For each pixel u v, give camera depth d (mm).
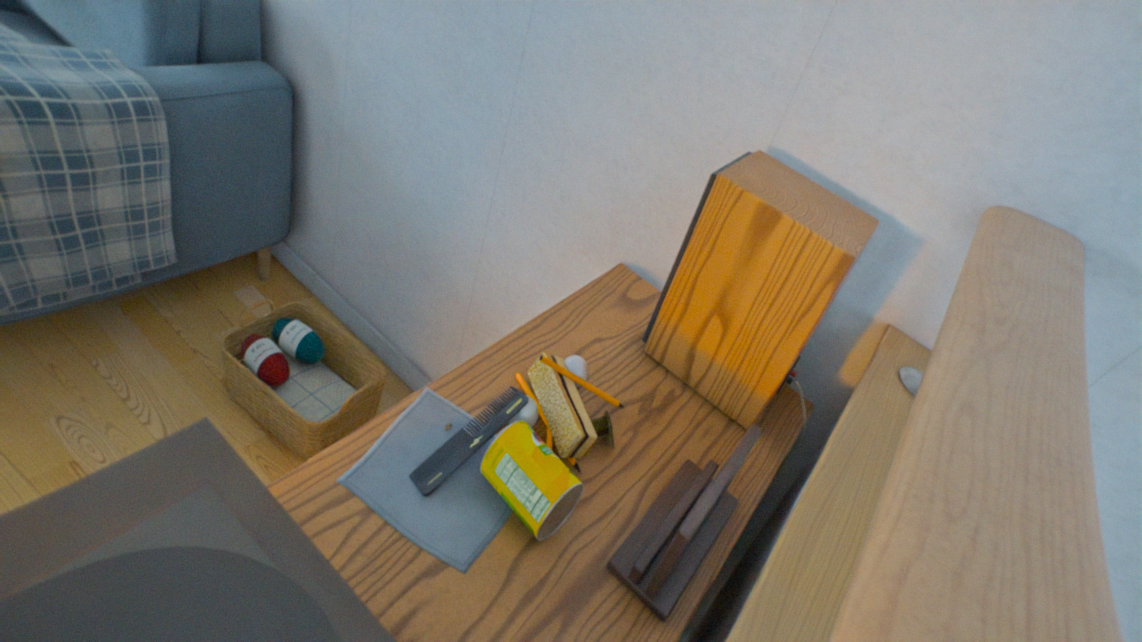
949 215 930
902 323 1015
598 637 680
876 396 859
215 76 1574
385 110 1578
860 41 928
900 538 359
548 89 1272
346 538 673
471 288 1597
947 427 449
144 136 1427
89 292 1523
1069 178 847
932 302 980
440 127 1484
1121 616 988
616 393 966
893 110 930
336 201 1822
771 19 989
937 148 913
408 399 834
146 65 1595
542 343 997
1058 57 821
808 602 581
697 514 678
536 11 1233
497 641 644
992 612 333
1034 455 451
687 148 1136
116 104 1363
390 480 738
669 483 852
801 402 1029
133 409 1563
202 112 1527
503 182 1421
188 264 1701
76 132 1333
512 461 724
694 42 1070
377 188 1693
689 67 1089
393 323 1846
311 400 1643
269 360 1595
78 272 1471
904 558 346
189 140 1529
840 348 1087
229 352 1646
